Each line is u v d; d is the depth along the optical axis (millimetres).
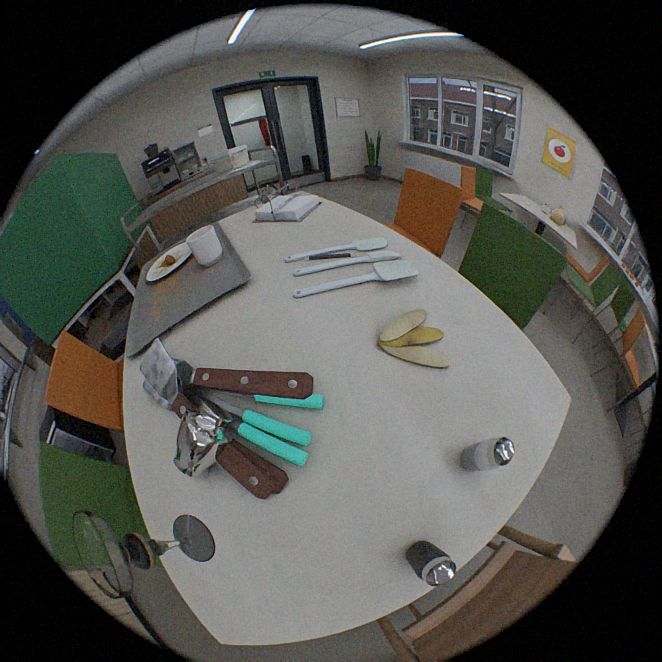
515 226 429
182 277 498
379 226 523
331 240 496
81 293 639
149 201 1532
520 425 204
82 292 641
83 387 440
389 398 269
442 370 279
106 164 504
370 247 451
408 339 299
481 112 819
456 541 141
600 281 493
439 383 269
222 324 379
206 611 86
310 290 387
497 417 222
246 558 161
